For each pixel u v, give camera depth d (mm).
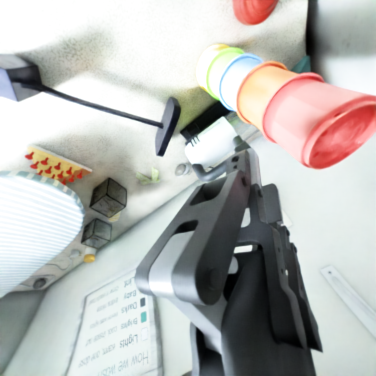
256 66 198
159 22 289
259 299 56
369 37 309
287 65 396
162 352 393
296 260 94
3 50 278
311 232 340
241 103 222
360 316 251
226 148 410
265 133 195
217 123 403
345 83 383
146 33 295
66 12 262
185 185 611
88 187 507
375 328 241
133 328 462
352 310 256
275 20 330
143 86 356
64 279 873
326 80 421
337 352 251
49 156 395
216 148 406
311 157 150
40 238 456
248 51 355
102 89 338
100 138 412
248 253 76
